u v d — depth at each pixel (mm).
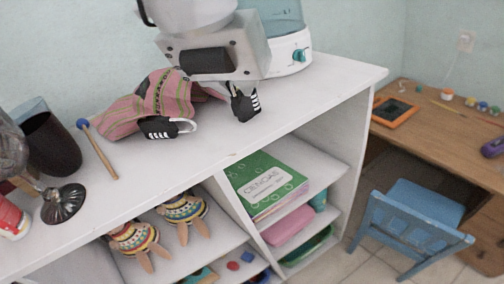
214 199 628
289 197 579
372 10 790
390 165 1445
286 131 323
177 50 229
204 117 366
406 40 1034
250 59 224
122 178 288
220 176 336
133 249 514
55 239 222
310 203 847
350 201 776
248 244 833
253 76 248
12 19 284
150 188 267
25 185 266
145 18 181
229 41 206
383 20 861
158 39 219
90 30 381
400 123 885
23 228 229
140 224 518
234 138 314
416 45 1009
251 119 341
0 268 189
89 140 361
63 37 358
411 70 1123
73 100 433
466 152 703
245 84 271
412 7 890
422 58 1029
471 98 869
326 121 619
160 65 505
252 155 688
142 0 157
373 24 838
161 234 576
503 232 601
